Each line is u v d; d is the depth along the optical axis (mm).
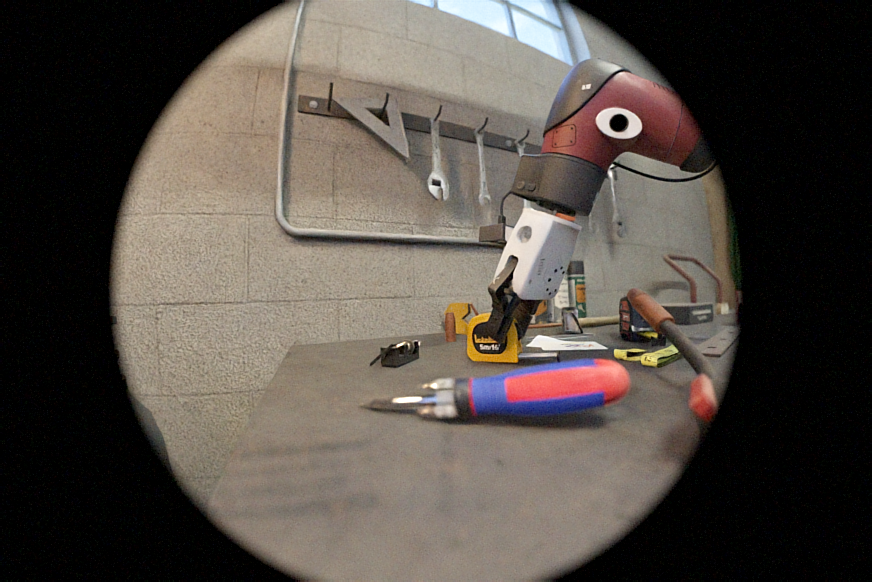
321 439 180
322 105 677
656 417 178
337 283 680
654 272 1220
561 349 451
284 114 629
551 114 299
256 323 607
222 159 590
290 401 253
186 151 558
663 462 123
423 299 765
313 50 678
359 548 91
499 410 191
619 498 105
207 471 540
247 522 98
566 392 173
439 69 825
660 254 1254
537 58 1005
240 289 597
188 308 553
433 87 812
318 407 239
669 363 308
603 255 1067
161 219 536
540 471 136
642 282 1172
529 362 378
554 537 91
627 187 1170
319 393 278
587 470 131
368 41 739
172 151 544
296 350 538
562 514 103
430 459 155
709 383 132
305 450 165
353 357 458
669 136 240
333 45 699
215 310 575
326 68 691
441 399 210
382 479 136
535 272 318
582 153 280
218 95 585
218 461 553
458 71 852
